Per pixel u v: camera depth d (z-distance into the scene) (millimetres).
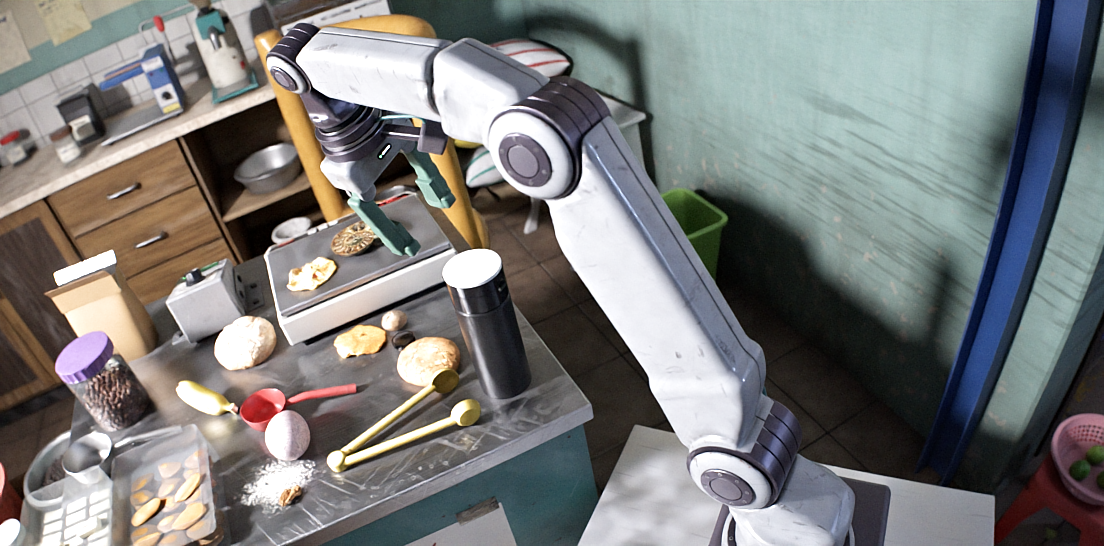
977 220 1216
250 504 795
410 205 1166
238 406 932
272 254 1122
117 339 1050
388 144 601
